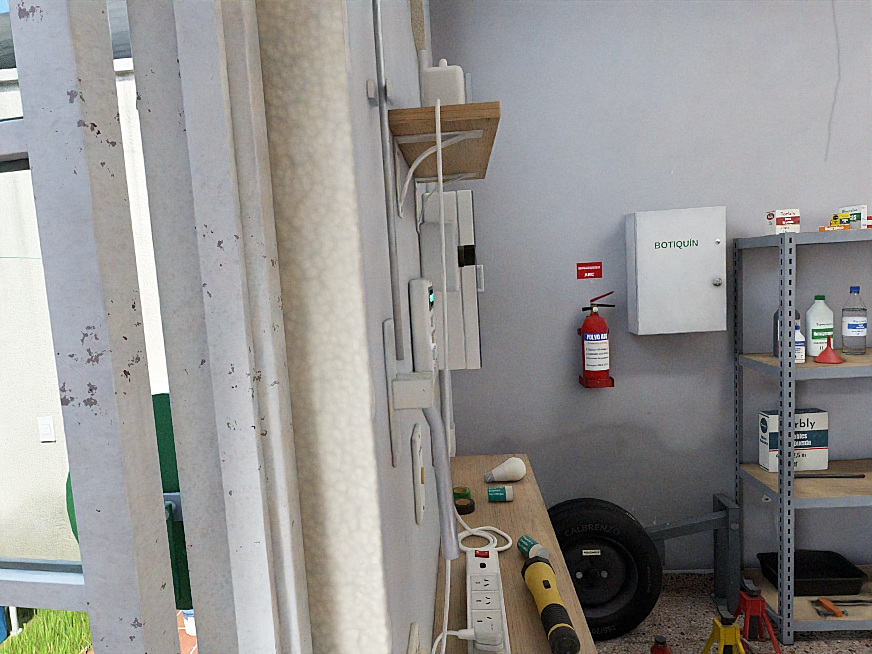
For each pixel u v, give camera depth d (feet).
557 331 8.078
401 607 1.747
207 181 1.255
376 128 1.779
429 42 7.153
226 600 1.402
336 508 1.464
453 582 3.221
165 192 1.302
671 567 8.355
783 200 7.719
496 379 8.200
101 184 1.198
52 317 1.220
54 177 1.180
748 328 7.926
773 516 8.190
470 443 8.323
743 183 7.724
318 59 1.347
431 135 2.207
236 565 1.348
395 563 1.671
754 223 7.772
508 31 7.682
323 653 1.510
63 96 1.154
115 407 1.216
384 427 1.602
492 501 4.310
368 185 1.554
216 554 1.391
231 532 1.340
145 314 8.386
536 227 7.939
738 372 7.821
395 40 2.579
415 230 3.145
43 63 1.155
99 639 1.294
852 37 7.453
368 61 1.684
